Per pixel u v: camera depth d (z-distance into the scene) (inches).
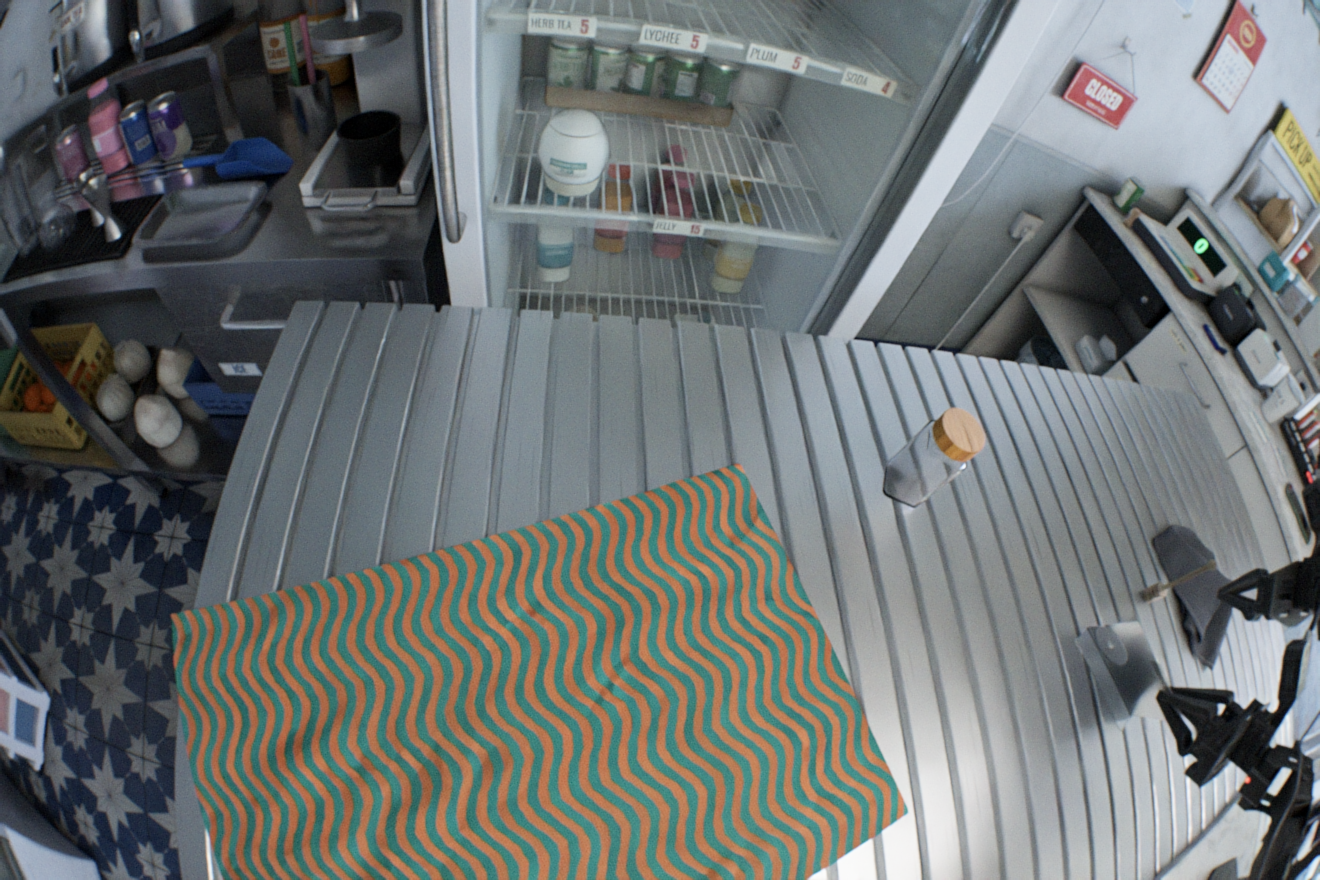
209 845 8.88
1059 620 18.40
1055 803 14.13
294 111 24.82
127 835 23.79
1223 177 46.09
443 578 15.08
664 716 14.26
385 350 19.55
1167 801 14.16
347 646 13.31
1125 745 15.81
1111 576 20.15
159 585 39.26
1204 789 14.41
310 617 13.44
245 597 13.19
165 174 24.20
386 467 16.58
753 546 17.76
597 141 25.13
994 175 49.64
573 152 24.91
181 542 42.26
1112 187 49.99
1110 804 14.34
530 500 17.11
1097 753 15.36
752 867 12.21
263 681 12.06
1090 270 60.30
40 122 22.69
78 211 20.83
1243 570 22.61
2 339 19.50
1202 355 37.12
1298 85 27.79
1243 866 10.36
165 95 22.30
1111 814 14.09
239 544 13.96
